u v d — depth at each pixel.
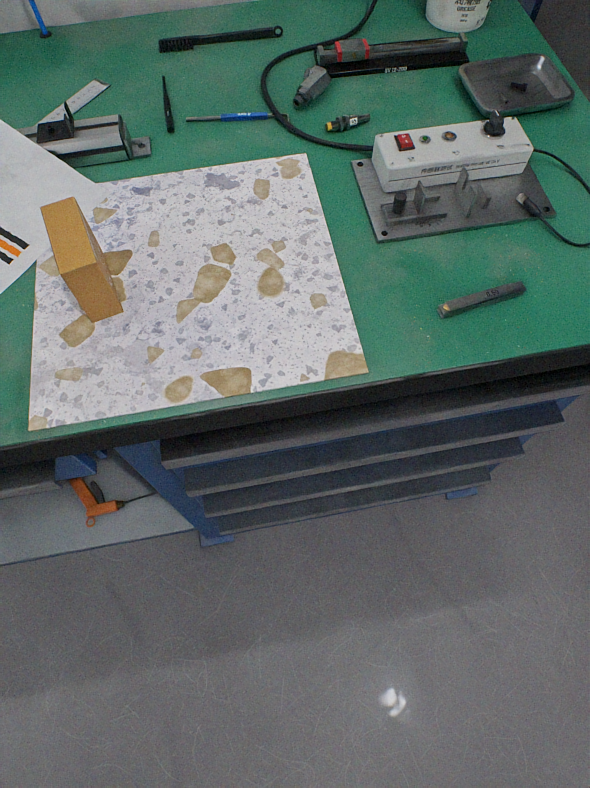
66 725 1.073
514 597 1.171
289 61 0.732
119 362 0.514
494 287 0.537
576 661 1.111
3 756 1.049
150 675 1.113
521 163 0.600
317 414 0.571
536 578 1.188
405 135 0.586
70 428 0.486
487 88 0.694
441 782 1.020
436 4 0.736
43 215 0.493
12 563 1.127
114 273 0.564
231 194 0.613
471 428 0.700
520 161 0.597
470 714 1.071
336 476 0.817
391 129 0.664
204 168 0.634
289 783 1.024
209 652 1.131
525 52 0.735
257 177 0.625
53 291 0.554
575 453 1.320
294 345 0.520
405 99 0.691
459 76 0.711
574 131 0.659
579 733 1.052
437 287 0.552
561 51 1.002
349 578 1.195
